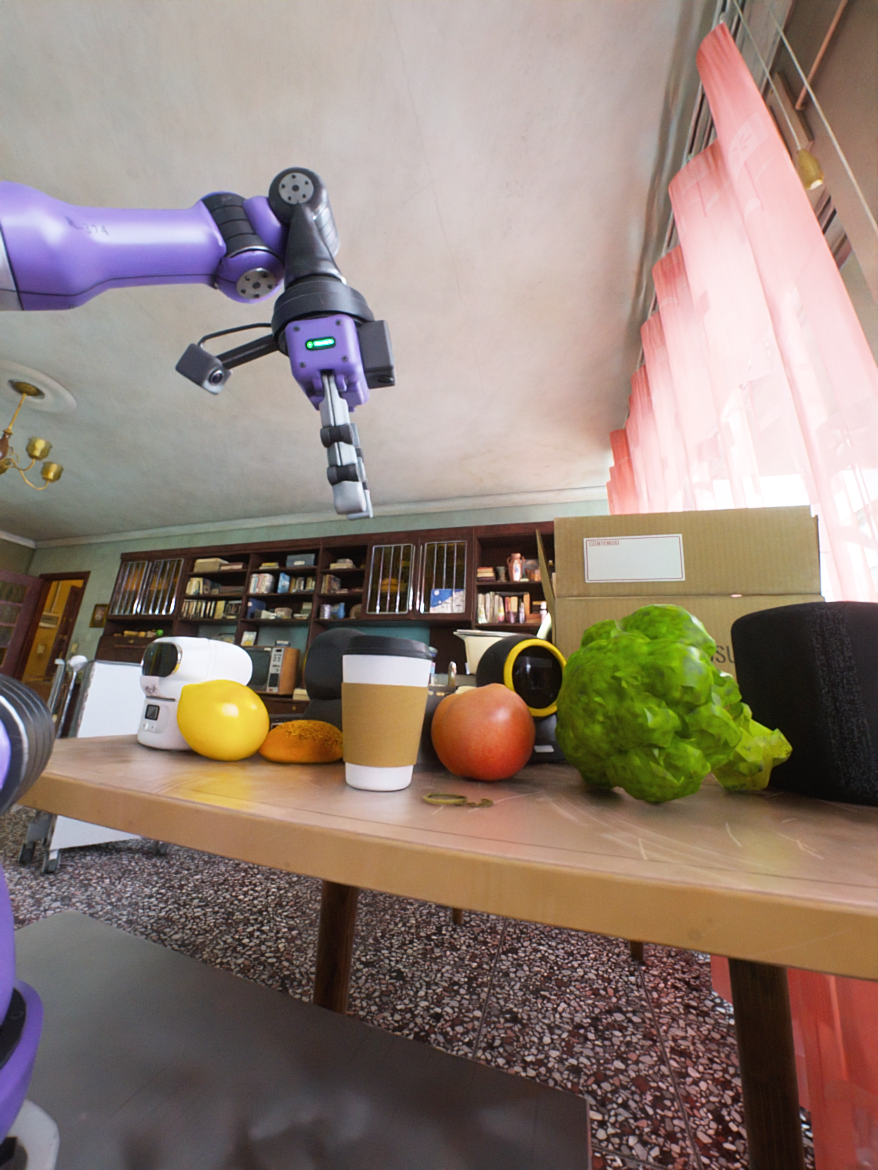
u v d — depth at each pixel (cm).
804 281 64.0
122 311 186.4
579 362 204.5
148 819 21.8
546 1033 89.5
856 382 55.9
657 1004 99.4
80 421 271.7
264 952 113.4
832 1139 54.9
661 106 109.9
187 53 104.4
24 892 133.7
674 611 27.7
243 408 253.5
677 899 14.4
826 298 60.7
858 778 26.4
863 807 25.9
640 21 95.0
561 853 17.0
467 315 182.2
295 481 343.5
